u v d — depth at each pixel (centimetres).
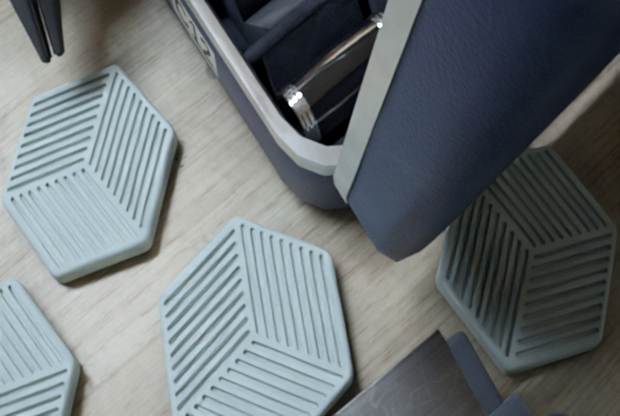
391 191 26.4
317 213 41.1
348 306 39.4
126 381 38.0
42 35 39.3
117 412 37.5
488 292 38.4
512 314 38.0
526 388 38.0
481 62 17.0
